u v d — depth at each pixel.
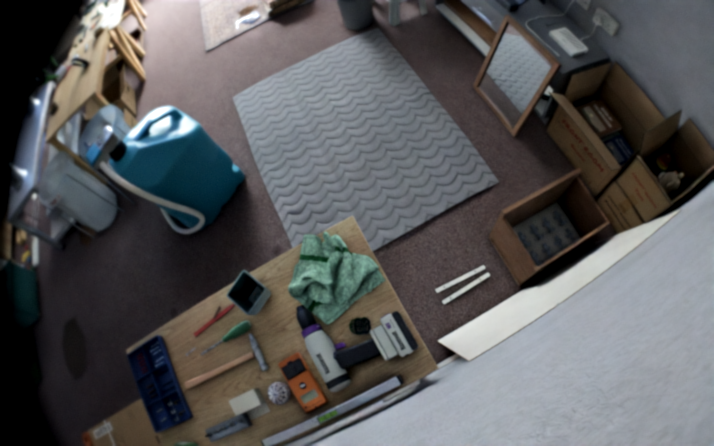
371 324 0.970
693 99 1.258
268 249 1.806
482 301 1.724
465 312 1.711
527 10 1.646
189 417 0.864
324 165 1.930
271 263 1.018
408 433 0.383
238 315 0.976
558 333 0.486
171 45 2.338
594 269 1.158
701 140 1.306
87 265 1.789
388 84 2.081
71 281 1.757
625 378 0.164
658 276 0.359
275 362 0.940
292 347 0.952
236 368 0.933
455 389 0.559
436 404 0.505
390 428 0.495
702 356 0.117
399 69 2.116
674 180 1.354
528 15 1.632
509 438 0.190
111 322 1.686
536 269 1.465
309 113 2.031
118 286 1.750
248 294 0.982
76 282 1.755
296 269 0.994
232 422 0.862
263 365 0.917
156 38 2.402
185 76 2.198
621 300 0.393
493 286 1.743
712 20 0.896
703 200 0.766
